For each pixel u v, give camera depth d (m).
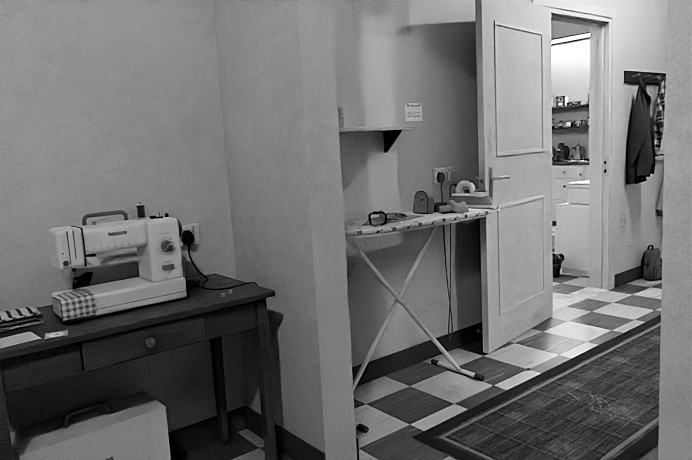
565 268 5.361
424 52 3.248
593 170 4.674
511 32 3.439
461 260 3.574
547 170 3.904
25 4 2.035
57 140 2.129
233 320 2.109
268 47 2.185
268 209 2.333
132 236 1.997
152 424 2.062
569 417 2.631
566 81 8.162
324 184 2.141
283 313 2.346
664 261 1.180
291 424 2.410
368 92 3.020
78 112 2.166
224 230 2.571
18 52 2.032
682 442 1.199
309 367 2.249
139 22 2.279
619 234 4.772
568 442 2.418
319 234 2.144
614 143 4.588
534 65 3.681
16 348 1.652
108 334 1.805
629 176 4.693
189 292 2.207
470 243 3.615
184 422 2.521
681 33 1.103
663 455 1.233
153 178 2.358
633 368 3.131
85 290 1.977
